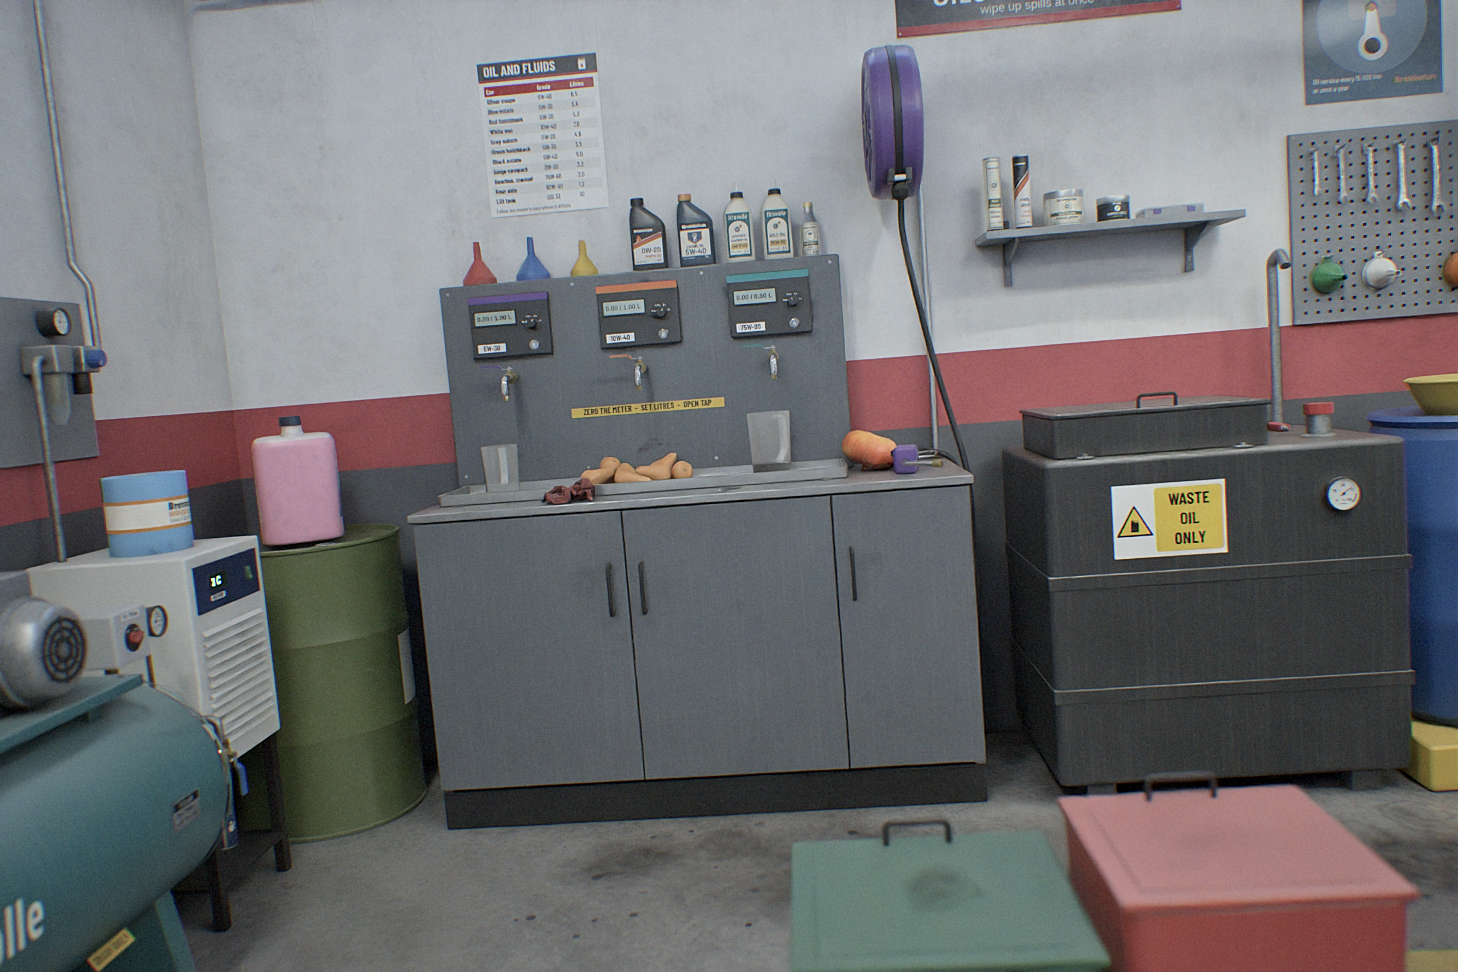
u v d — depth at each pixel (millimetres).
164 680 2764
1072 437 3101
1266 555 3060
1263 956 1439
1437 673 3193
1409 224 3582
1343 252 3602
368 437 3880
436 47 3735
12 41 2906
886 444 3432
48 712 2112
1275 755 3112
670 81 3699
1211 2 3570
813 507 3183
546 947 2616
